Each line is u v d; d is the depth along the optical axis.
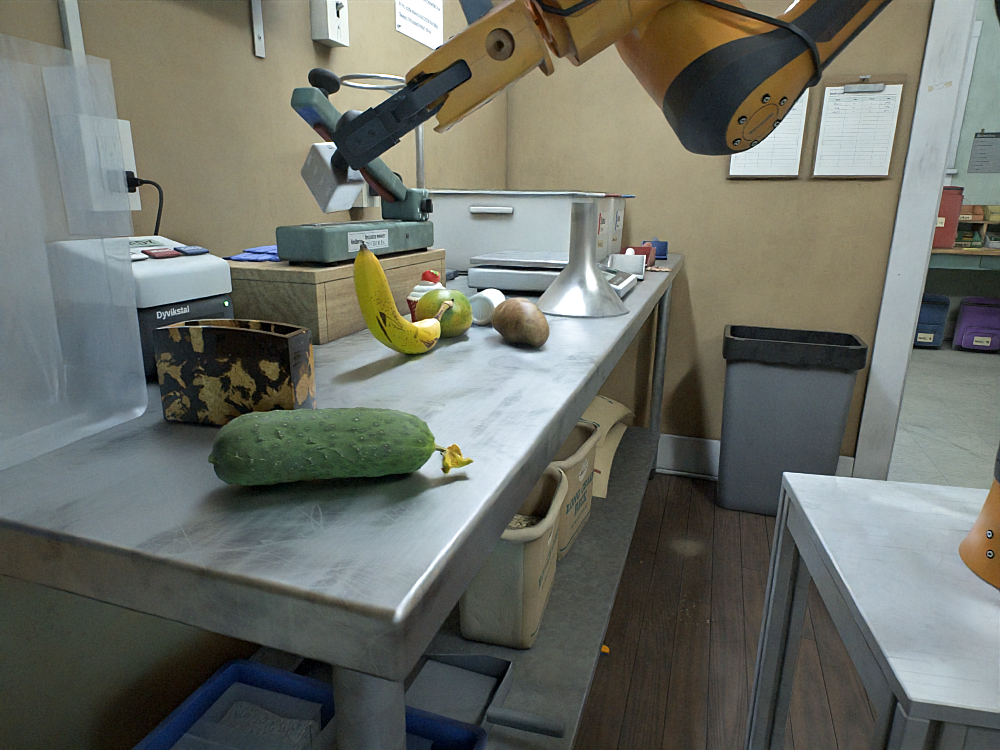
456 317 0.837
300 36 1.218
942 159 1.969
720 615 1.655
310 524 0.369
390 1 1.514
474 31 0.448
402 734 0.379
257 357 0.498
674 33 0.495
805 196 2.132
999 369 4.181
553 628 1.290
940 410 3.330
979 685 0.454
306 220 1.291
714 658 1.499
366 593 0.305
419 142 1.344
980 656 0.483
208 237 1.049
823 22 0.457
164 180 0.956
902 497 0.742
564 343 0.841
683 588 1.768
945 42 1.895
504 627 1.215
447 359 0.749
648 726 1.302
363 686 0.351
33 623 0.830
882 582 0.575
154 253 0.659
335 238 0.824
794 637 0.823
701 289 2.313
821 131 2.057
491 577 1.191
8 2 0.730
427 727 0.853
